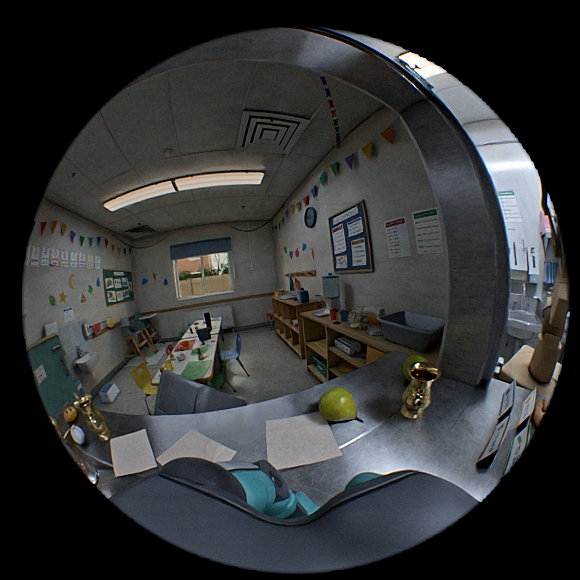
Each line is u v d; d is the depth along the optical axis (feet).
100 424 0.345
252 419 0.965
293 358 7.930
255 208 10.232
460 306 0.877
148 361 7.399
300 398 1.177
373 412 0.898
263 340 10.666
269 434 0.823
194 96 1.272
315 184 6.176
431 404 0.773
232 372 6.882
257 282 13.327
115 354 5.793
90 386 2.783
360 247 4.796
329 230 6.082
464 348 0.838
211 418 0.939
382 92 0.489
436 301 2.838
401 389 1.042
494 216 0.498
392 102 0.579
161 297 10.524
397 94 0.445
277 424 0.915
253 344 10.101
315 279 7.911
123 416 0.656
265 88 1.681
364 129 3.067
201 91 1.197
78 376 2.168
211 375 3.840
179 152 3.260
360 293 5.227
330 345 4.914
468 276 0.784
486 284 0.644
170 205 6.659
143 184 3.917
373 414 0.880
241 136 3.483
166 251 10.304
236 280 12.695
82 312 3.427
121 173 2.505
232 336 11.840
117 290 6.985
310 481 0.484
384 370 1.355
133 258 9.139
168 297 10.762
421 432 0.595
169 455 0.510
